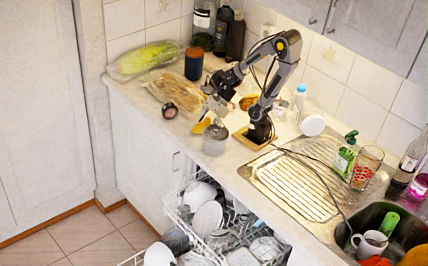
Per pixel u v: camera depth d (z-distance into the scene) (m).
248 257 1.738
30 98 2.058
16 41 1.855
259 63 2.148
